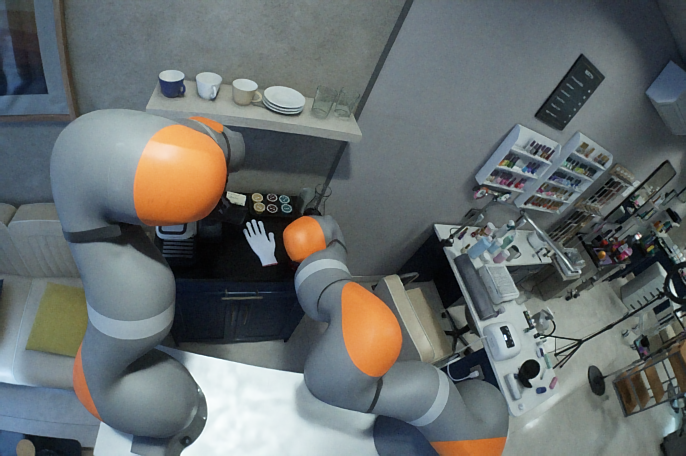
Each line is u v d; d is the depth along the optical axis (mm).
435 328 1799
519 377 1372
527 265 2179
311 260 695
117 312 327
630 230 3408
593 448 2070
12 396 1032
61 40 615
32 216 975
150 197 283
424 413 534
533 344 1609
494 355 1441
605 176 2001
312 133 972
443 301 2550
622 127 1533
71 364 1014
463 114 1275
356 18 860
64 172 258
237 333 1607
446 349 1735
